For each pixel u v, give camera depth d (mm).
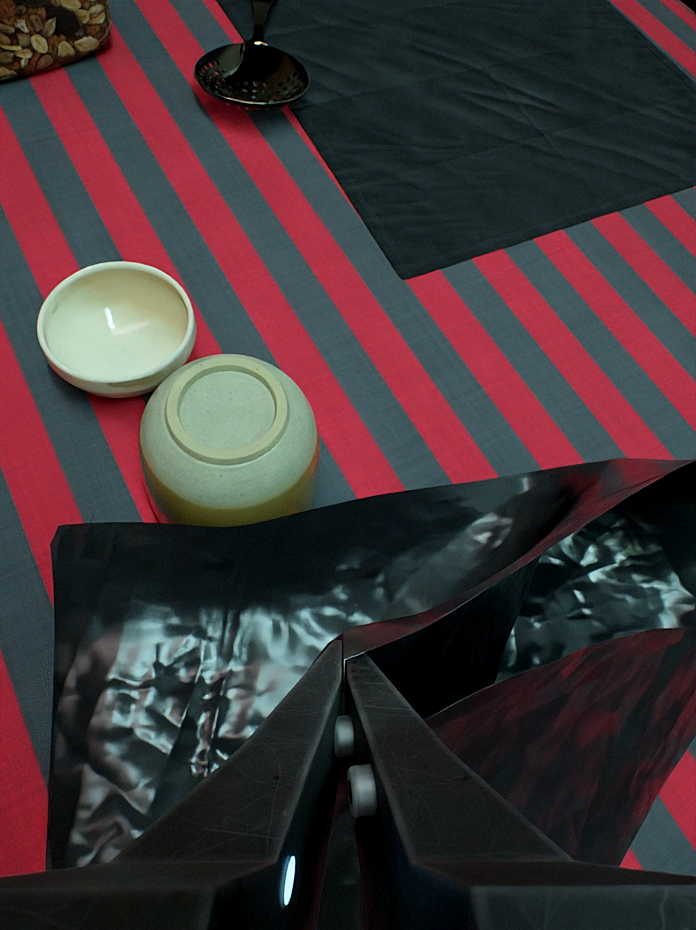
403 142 427
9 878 51
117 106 411
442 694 207
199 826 69
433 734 87
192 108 419
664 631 191
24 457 297
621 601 299
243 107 396
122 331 324
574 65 492
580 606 296
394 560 290
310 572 279
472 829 69
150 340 324
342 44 468
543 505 297
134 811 232
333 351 345
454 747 168
